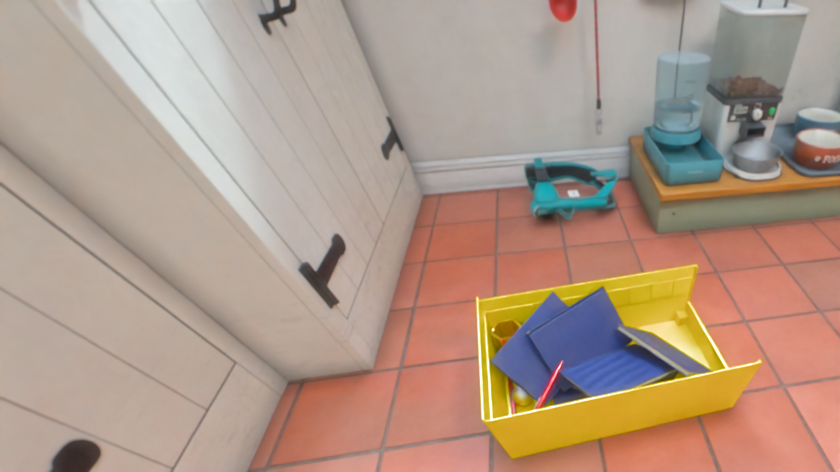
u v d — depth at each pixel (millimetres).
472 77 1033
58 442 402
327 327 662
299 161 630
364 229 816
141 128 403
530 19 960
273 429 679
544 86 1080
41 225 413
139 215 469
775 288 932
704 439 666
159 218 476
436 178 1210
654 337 771
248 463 631
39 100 371
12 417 371
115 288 476
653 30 1023
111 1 370
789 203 1085
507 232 1094
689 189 987
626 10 980
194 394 557
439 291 925
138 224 477
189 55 452
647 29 1019
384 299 863
